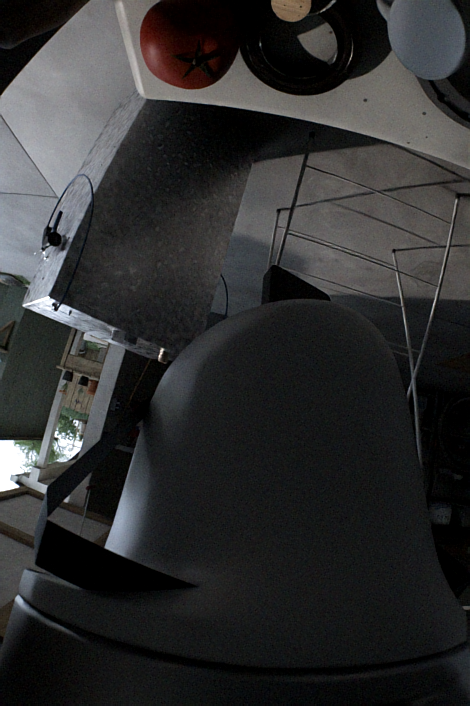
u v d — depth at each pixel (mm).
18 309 3708
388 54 171
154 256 845
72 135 1227
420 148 239
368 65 184
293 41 181
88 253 706
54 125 1174
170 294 889
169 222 876
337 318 55
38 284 744
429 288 1774
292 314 56
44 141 1277
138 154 785
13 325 3659
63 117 1126
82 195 777
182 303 922
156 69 172
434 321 2151
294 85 205
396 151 991
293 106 236
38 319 4030
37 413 4406
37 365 4213
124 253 777
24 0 64
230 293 2602
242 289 2475
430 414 4293
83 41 788
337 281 2004
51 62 867
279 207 1469
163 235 863
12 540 1720
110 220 742
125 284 784
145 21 148
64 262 665
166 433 53
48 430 4409
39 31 76
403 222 1329
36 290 737
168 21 143
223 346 57
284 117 987
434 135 221
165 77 178
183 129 892
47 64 875
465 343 2347
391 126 227
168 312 886
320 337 51
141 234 811
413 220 1296
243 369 51
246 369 51
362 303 2201
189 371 60
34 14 68
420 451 995
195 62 166
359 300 2170
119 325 775
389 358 54
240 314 63
